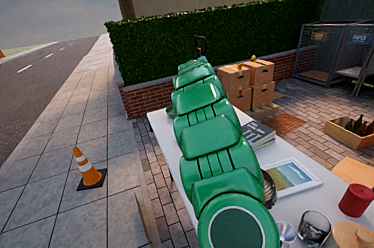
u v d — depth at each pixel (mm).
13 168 2361
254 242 198
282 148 998
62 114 3680
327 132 2172
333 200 712
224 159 251
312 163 883
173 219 1515
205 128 283
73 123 3268
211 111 298
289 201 732
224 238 208
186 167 267
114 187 1885
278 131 2324
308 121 2449
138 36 2663
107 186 1910
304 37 3677
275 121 2528
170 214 1557
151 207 1634
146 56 2850
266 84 2520
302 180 795
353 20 3008
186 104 331
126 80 2917
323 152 1937
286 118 2542
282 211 701
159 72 3040
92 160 2307
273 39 3448
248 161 239
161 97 3099
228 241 206
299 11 3357
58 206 1764
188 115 327
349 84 3246
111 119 3213
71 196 1849
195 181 253
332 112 2557
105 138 2711
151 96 3030
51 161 2390
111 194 1813
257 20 3150
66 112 3743
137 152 2332
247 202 215
